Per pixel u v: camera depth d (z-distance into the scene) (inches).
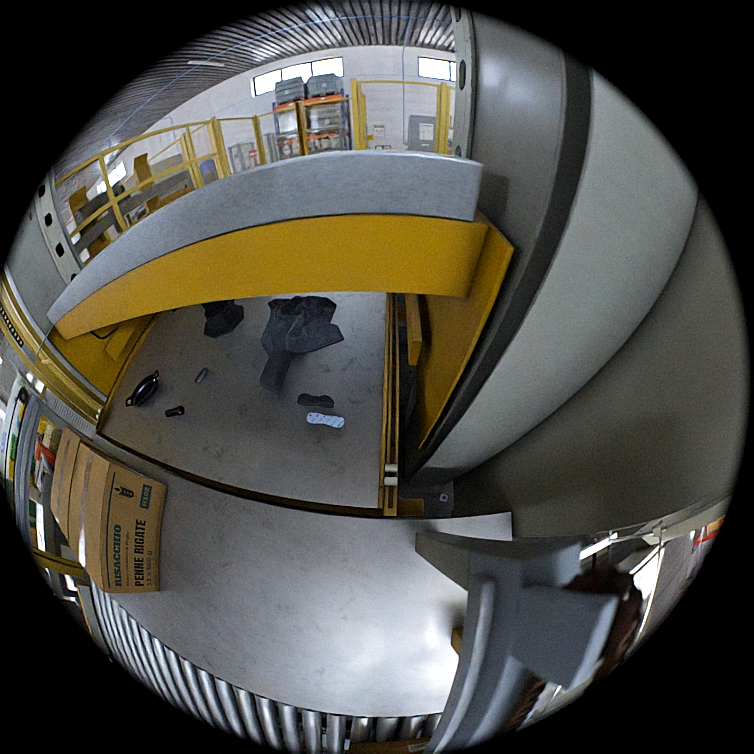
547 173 4.41
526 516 16.64
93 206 16.34
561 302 6.97
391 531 19.10
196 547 16.92
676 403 4.05
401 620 13.86
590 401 11.30
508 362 10.45
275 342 30.91
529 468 18.06
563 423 14.14
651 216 2.26
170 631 8.61
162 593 12.09
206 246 9.97
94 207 16.89
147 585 10.77
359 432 24.92
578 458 11.77
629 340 7.67
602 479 8.91
